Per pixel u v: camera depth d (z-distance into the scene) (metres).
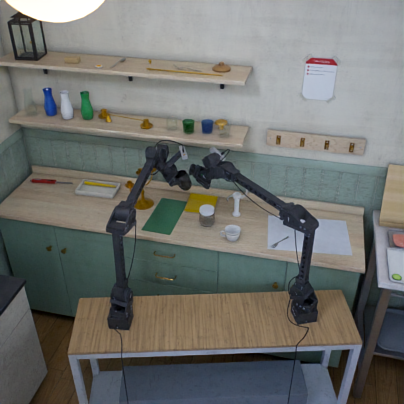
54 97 2.849
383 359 2.984
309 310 2.256
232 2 2.326
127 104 2.759
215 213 2.784
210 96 2.612
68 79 2.763
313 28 2.302
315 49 2.351
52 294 3.095
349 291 2.508
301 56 2.385
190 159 2.853
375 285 3.026
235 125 2.658
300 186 2.775
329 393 2.623
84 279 2.945
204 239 2.589
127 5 2.454
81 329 2.277
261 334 2.247
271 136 2.631
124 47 2.579
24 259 2.978
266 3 2.292
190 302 2.416
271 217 2.749
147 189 2.998
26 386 2.602
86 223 2.711
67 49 2.664
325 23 2.277
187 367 2.645
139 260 2.748
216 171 2.290
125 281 2.211
